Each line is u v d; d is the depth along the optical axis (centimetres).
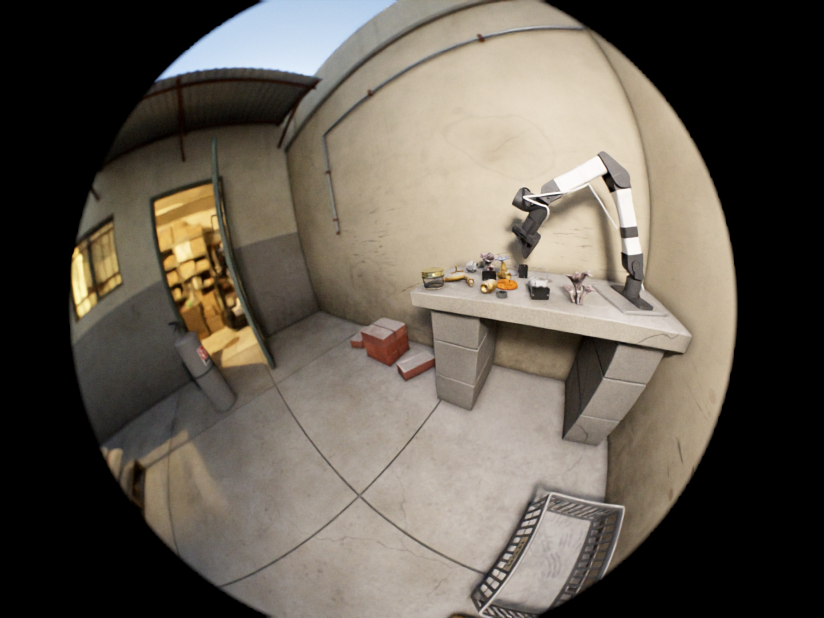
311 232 183.8
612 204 36.9
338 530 34.0
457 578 15.1
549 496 24.3
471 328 62.8
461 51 33.8
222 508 26.0
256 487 43.6
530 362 89.2
